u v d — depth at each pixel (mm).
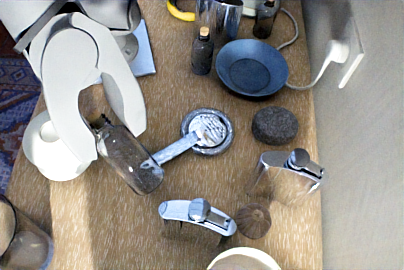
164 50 655
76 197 507
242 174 537
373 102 411
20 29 237
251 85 615
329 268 480
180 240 484
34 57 246
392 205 339
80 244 473
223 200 515
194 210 370
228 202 514
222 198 517
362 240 395
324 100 599
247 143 564
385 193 358
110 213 498
